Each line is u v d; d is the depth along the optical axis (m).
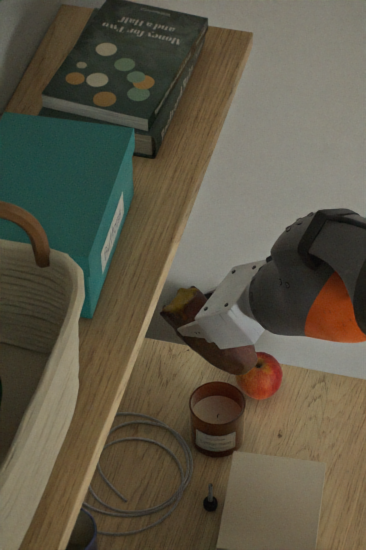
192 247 2.220
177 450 2.006
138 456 2.000
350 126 1.959
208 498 1.925
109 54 1.554
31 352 1.314
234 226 2.162
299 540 1.803
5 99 1.570
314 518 1.826
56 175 1.362
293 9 1.839
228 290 1.827
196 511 1.935
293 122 1.980
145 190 1.478
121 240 1.427
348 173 2.024
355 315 1.531
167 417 2.047
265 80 1.937
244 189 2.099
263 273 1.742
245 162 2.059
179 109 1.568
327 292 1.631
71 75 1.527
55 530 1.190
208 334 1.837
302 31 1.861
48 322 1.280
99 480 1.972
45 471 1.206
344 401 2.066
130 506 1.941
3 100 1.564
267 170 2.059
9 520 1.117
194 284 2.283
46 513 1.202
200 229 2.186
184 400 2.069
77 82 1.520
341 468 1.983
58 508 1.205
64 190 1.347
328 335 1.673
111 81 1.522
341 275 1.557
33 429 1.096
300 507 1.837
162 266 1.402
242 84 1.953
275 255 1.665
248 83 1.949
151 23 1.593
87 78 1.525
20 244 1.230
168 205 1.462
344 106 1.936
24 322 1.291
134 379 2.096
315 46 1.874
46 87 1.512
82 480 1.225
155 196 1.472
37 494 1.190
